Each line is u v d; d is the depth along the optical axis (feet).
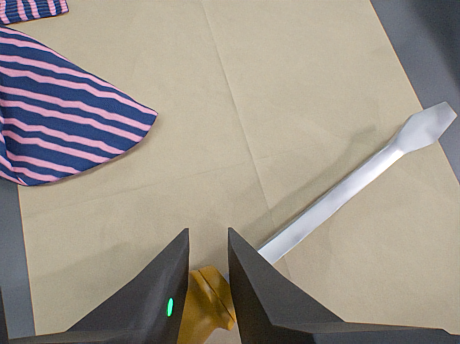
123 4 0.560
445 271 0.495
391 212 0.512
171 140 0.497
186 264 0.356
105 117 0.459
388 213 0.511
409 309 0.470
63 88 0.462
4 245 0.424
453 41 0.645
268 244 0.416
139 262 0.439
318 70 0.574
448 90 0.606
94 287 0.422
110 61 0.523
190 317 0.356
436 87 0.604
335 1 0.630
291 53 0.577
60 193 0.451
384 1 0.652
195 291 0.373
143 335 0.216
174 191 0.475
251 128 0.522
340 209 0.502
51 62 0.469
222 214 0.474
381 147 0.545
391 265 0.486
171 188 0.475
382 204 0.514
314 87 0.562
